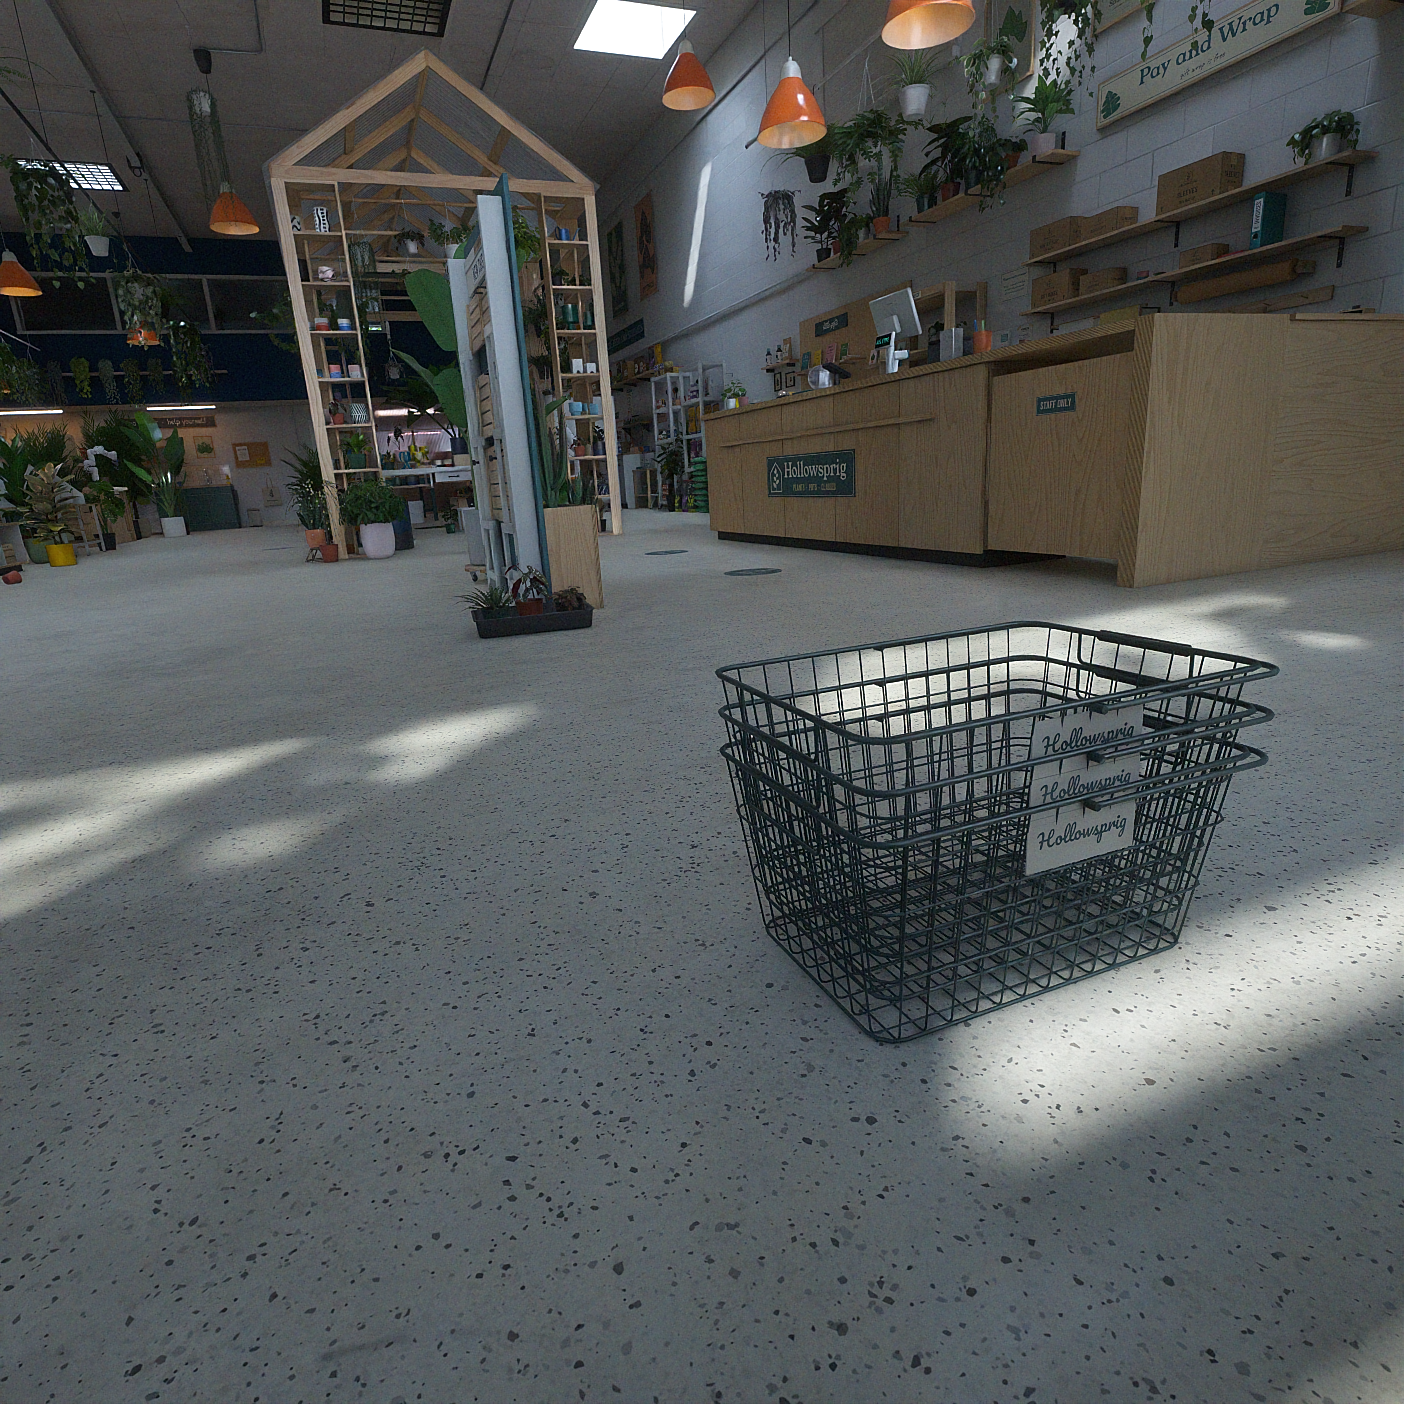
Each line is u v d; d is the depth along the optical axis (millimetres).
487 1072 733
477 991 852
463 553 6698
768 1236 559
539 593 3103
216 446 17609
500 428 3167
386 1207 601
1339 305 4412
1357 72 4179
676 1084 704
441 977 881
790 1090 688
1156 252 5304
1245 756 773
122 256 15383
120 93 10107
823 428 4691
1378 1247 524
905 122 6030
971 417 3642
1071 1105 653
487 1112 686
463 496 10657
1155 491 2925
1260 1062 685
